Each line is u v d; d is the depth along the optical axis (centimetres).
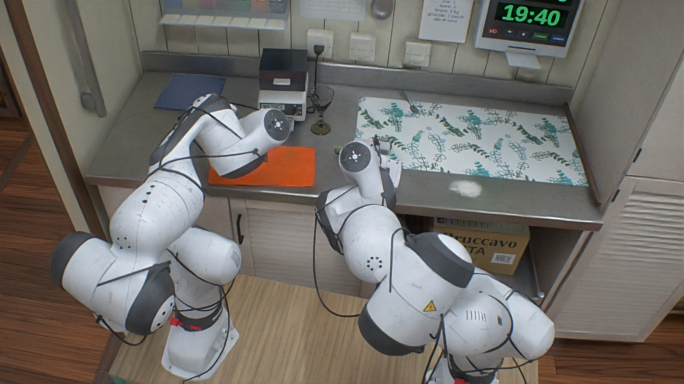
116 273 84.0
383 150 137.8
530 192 157.6
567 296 194.7
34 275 238.8
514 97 187.2
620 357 218.5
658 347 221.4
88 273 83.3
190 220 93.9
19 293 231.7
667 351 219.9
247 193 155.8
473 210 152.1
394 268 87.3
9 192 274.1
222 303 135.9
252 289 154.1
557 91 183.3
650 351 220.2
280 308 150.1
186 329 131.5
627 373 213.2
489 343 88.6
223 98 111.7
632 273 182.4
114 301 83.1
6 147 298.4
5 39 120.2
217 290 130.6
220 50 187.8
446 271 81.9
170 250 109.7
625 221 164.3
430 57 181.8
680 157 143.5
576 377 212.4
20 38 120.1
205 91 186.3
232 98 184.2
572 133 176.5
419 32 171.7
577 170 164.6
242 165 112.6
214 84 188.8
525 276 178.5
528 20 160.1
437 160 165.5
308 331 145.5
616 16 160.6
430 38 172.9
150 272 85.5
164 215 87.6
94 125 167.0
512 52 168.4
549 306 201.2
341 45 182.1
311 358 140.0
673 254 174.1
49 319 223.7
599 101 171.6
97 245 86.7
